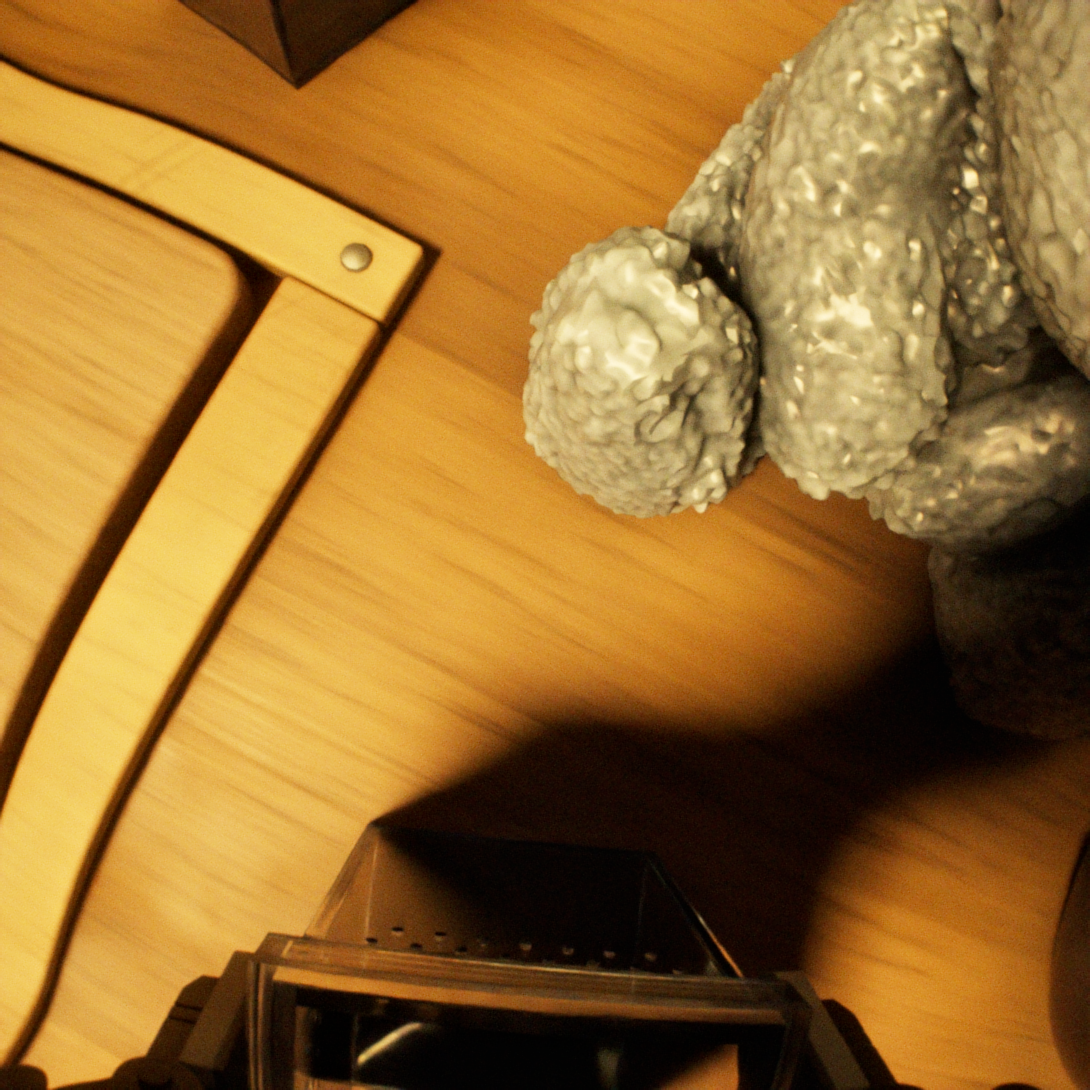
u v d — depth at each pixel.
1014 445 0.173
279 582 0.206
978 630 0.188
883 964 0.210
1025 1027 0.212
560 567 0.212
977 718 0.202
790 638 0.215
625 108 0.223
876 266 0.160
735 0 0.229
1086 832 0.218
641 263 0.151
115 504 0.190
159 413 0.191
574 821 0.207
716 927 0.208
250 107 0.215
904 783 0.214
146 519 0.194
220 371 0.208
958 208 0.158
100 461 0.189
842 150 0.153
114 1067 0.190
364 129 0.217
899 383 0.166
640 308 0.151
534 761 0.207
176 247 0.194
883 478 0.177
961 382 0.184
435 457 0.211
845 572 0.218
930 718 0.216
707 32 0.227
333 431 0.210
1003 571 0.189
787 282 0.168
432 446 0.211
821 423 0.174
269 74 0.216
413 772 0.205
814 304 0.166
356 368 0.203
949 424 0.182
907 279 0.161
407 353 0.213
